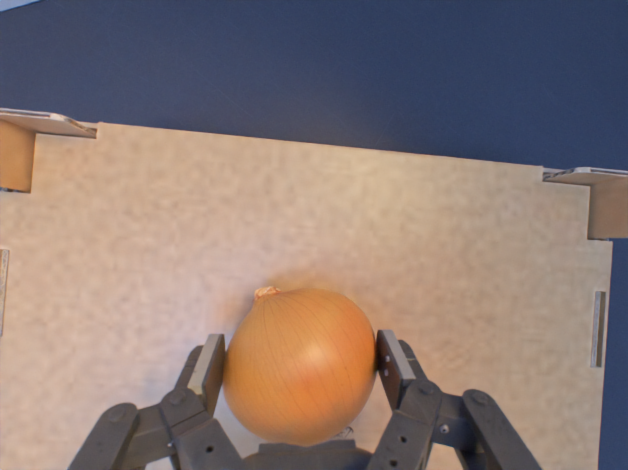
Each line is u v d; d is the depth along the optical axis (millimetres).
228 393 154
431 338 220
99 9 366
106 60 366
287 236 213
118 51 367
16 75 359
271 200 213
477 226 223
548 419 226
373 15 390
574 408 228
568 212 229
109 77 366
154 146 207
